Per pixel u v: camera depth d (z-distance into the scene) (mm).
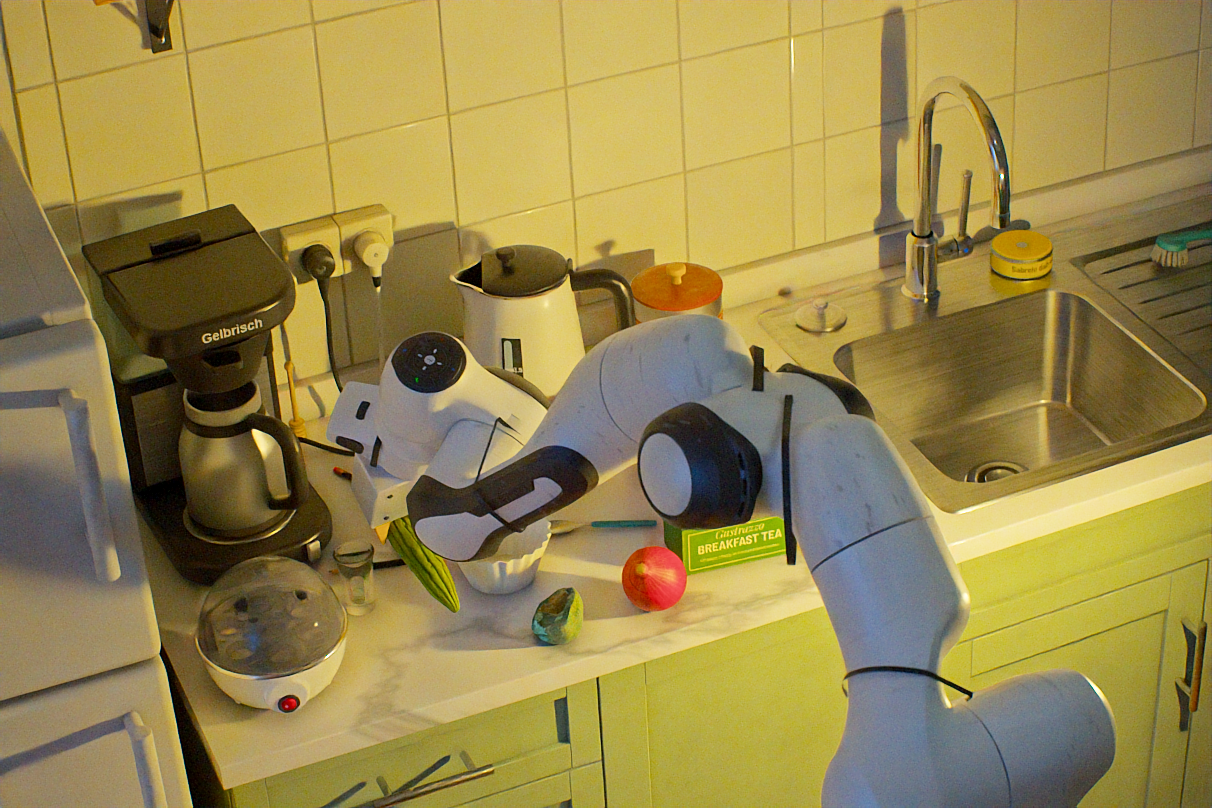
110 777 2431
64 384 2202
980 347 3234
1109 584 2958
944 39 3190
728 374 2091
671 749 2808
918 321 3183
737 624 2700
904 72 3190
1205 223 3366
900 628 1911
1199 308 3185
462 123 2971
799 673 2831
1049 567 2912
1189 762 3188
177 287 2681
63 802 2423
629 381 2123
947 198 3317
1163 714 3118
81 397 2215
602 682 2707
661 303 3020
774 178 3190
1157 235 3343
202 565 2760
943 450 3230
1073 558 2922
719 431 1999
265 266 2709
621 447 2180
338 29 2846
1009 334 3244
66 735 2385
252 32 2805
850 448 1957
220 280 2688
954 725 1889
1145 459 2892
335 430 2465
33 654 2326
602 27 2983
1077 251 3316
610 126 3055
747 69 3094
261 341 2690
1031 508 2822
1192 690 3057
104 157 2806
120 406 2820
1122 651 3038
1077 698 1925
